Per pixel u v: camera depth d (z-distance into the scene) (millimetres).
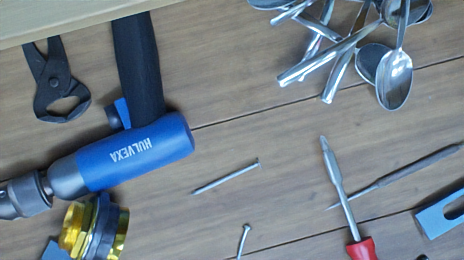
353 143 674
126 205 671
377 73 656
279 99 675
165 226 670
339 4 678
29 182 635
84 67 675
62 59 663
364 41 677
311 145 673
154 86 646
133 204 671
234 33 676
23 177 640
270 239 670
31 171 646
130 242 670
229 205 671
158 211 671
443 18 678
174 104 674
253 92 675
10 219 643
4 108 673
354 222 655
